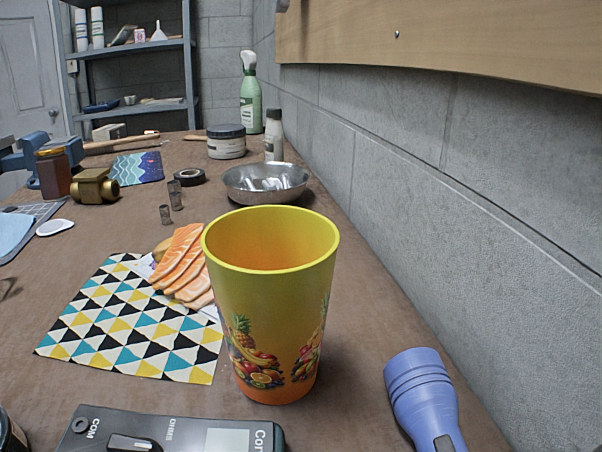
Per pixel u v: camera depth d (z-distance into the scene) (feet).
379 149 1.236
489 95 0.639
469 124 0.722
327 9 1.444
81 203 1.786
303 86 2.372
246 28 6.365
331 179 1.893
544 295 0.536
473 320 0.758
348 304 1.062
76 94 6.081
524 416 0.564
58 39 4.557
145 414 0.577
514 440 0.584
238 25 6.303
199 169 2.121
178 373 0.791
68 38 5.572
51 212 1.646
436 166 0.881
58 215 1.636
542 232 0.539
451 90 0.769
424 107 0.903
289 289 0.542
